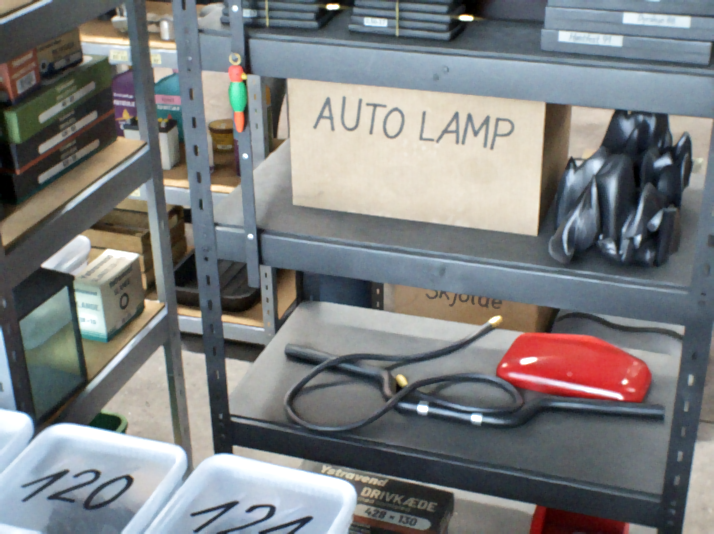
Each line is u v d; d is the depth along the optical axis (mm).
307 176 1635
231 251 1617
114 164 1682
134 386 3290
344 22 1502
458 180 1561
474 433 1713
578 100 1354
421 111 1533
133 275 1833
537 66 1352
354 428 1717
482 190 1556
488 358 1899
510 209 1555
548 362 1820
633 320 3186
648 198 1432
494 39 1421
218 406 1754
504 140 1513
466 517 2058
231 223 1611
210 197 1584
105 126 1731
